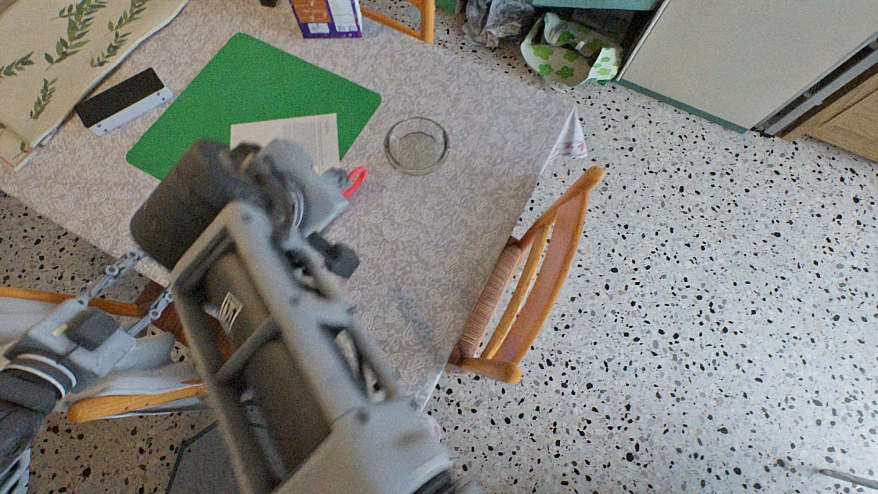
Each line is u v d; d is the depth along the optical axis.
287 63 0.801
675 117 1.679
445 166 0.728
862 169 1.598
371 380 0.605
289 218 0.218
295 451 0.149
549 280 0.632
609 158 1.614
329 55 0.812
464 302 0.644
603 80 1.707
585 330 1.389
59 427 1.286
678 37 1.430
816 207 1.543
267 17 0.845
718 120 1.648
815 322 1.399
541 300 0.617
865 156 1.543
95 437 1.277
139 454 1.261
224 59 0.804
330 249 0.347
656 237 1.502
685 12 1.347
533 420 1.294
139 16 0.831
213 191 0.210
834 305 1.418
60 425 1.288
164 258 0.217
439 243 0.679
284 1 0.859
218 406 0.164
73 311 0.444
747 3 1.239
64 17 0.834
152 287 0.980
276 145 0.319
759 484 1.235
